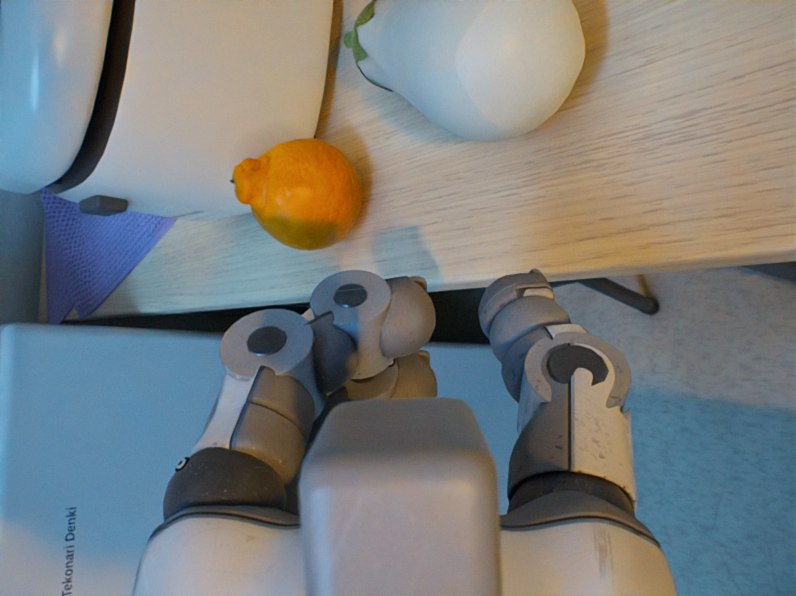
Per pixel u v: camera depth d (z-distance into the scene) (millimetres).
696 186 252
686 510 952
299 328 157
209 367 742
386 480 54
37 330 628
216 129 395
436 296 1388
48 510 626
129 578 674
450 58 251
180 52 367
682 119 258
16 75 333
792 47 229
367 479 55
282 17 405
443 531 55
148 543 126
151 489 693
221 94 387
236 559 115
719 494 918
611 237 278
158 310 679
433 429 62
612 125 282
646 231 266
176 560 115
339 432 63
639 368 1024
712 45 251
